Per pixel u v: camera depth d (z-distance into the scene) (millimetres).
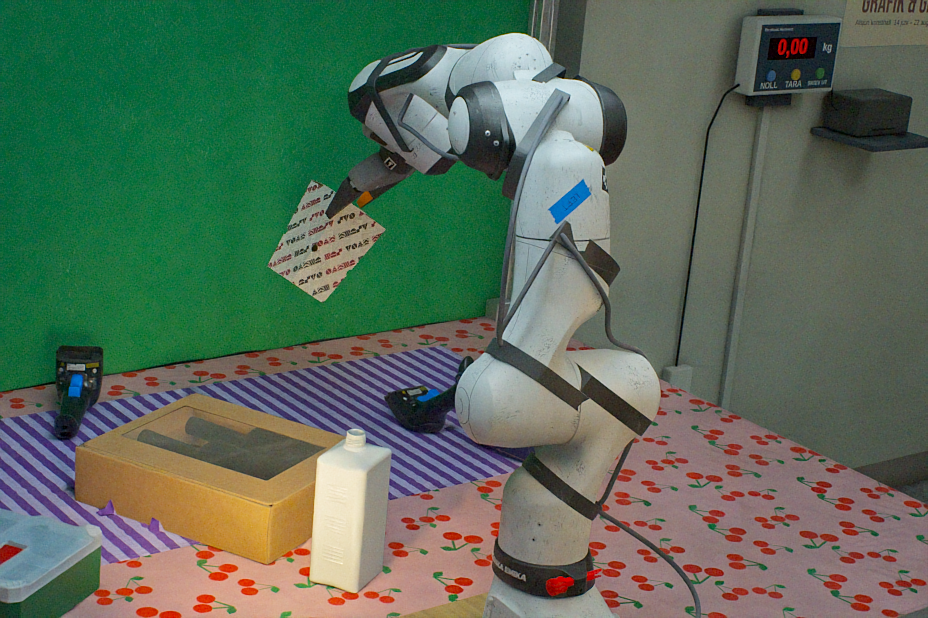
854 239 4428
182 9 2897
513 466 2779
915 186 4504
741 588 2441
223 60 2971
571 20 3745
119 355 3015
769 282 4292
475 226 3416
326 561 2323
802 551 2573
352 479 2275
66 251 2900
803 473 2858
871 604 2428
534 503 2089
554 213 2013
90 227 2911
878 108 4142
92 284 2946
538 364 2024
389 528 2527
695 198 4058
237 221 3090
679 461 2862
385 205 3271
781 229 4259
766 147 4143
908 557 2585
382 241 3291
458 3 3236
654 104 3896
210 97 2975
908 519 2718
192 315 3089
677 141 3970
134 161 2922
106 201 2913
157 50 2892
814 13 4101
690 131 3984
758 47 3909
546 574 2105
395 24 3166
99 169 2888
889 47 4287
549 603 2105
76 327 2954
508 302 3475
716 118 4020
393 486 2666
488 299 3483
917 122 4432
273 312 3182
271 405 2938
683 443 2938
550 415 2037
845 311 4492
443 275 3409
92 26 2804
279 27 3017
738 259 4200
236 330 3158
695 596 2188
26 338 2901
